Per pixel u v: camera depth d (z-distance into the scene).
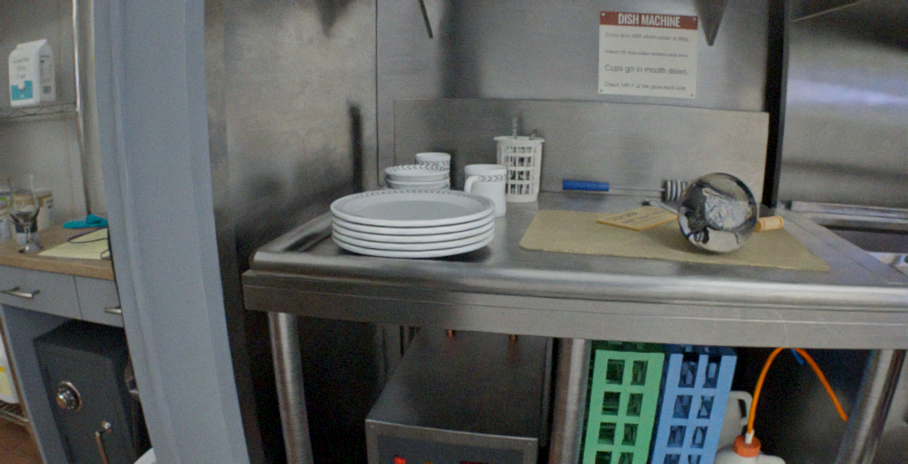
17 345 1.301
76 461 1.443
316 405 1.133
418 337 1.394
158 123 0.681
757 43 1.211
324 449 1.177
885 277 0.708
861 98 1.105
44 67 1.425
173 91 0.666
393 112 1.423
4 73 1.644
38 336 1.381
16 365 1.296
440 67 1.373
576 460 0.736
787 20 1.112
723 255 0.817
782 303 0.606
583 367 0.695
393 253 0.758
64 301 1.160
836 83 1.111
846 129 1.130
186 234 0.713
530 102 1.305
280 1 0.886
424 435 1.012
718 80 1.253
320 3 1.042
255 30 0.820
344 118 1.217
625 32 1.266
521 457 0.984
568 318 0.658
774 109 1.241
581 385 0.702
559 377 0.710
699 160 1.262
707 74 1.255
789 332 0.610
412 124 1.371
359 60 1.280
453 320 0.685
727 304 0.620
